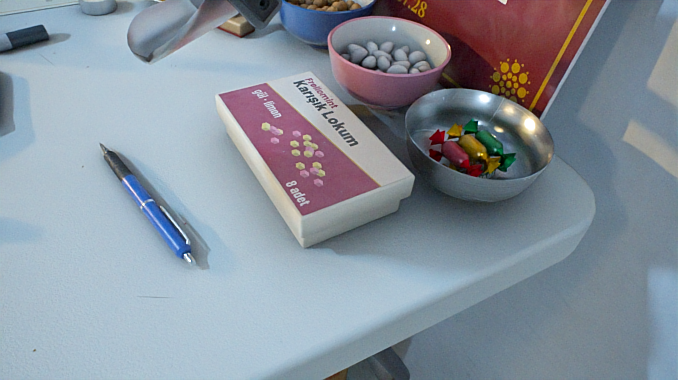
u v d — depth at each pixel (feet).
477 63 1.346
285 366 0.817
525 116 1.165
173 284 0.912
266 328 0.860
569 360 1.626
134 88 1.369
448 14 1.408
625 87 1.169
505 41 1.252
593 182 1.333
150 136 1.220
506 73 1.267
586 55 1.236
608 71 1.195
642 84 1.129
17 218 1.000
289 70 1.493
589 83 1.253
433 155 1.171
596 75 1.228
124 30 1.612
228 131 1.230
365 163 1.027
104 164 1.135
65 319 0.844
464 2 1.348
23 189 1.060
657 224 1.200
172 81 1.407
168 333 0.839
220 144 1.216
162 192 1.082
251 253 0.977
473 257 1.009
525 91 1.226
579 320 1.532
